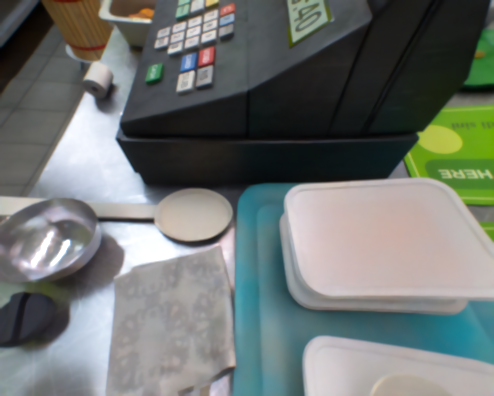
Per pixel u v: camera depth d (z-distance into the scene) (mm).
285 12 340
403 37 266
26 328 308
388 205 293
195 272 359
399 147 370
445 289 244
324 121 341
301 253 259
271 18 355
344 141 360
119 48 677
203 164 398
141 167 406
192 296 344
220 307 326
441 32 266
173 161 393
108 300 349
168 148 371
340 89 305
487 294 243
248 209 400
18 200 425
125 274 358
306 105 321
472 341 322
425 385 236
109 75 578
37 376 312
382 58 280
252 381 288
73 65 2126
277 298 339
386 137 360
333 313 331
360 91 308
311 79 294
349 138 361
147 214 404
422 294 241
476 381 260
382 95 313
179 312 334
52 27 2389
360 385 253
